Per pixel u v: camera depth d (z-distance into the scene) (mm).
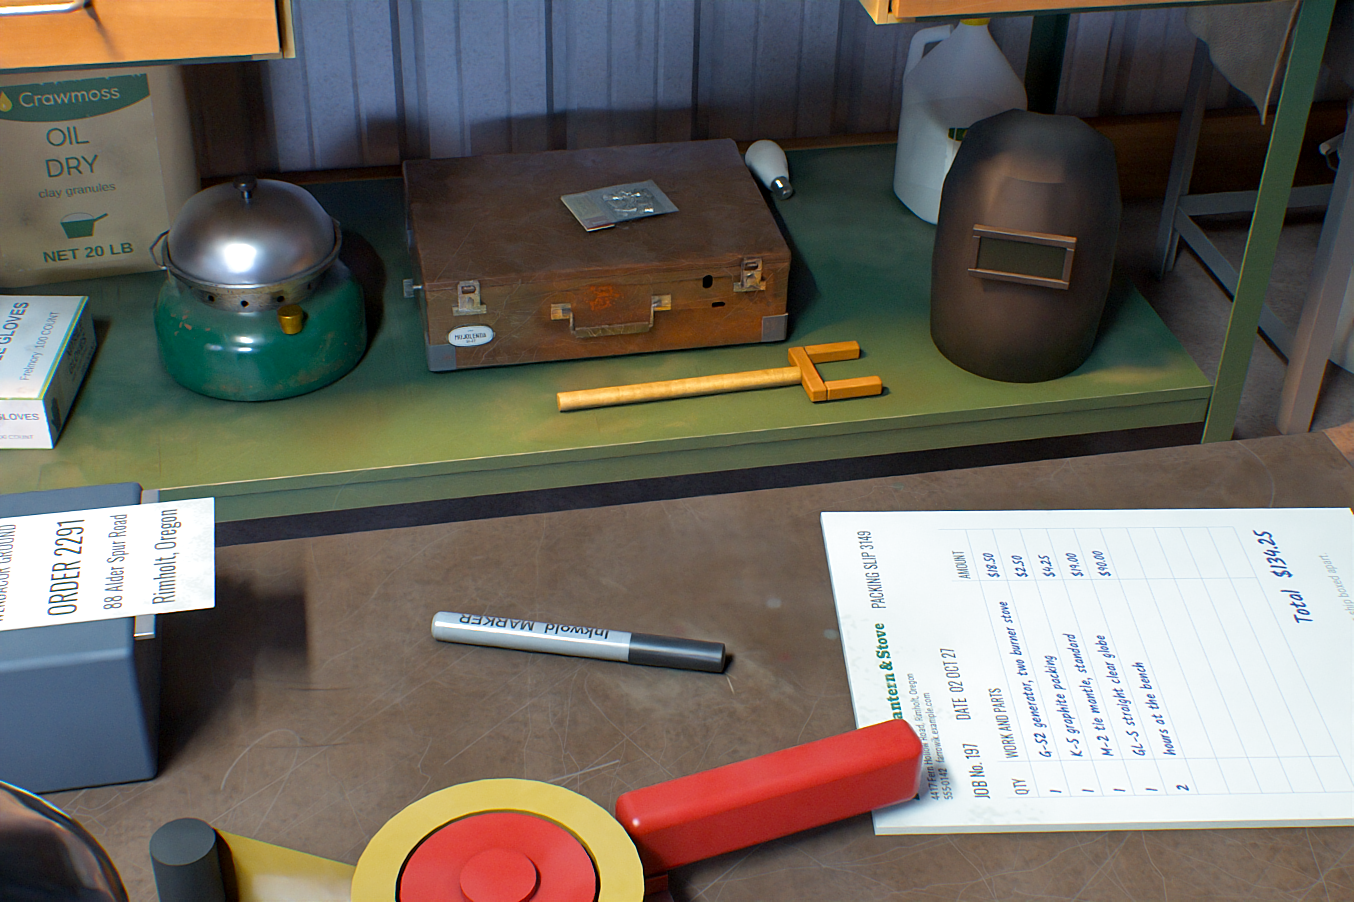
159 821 781
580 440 2182
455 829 711
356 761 813
